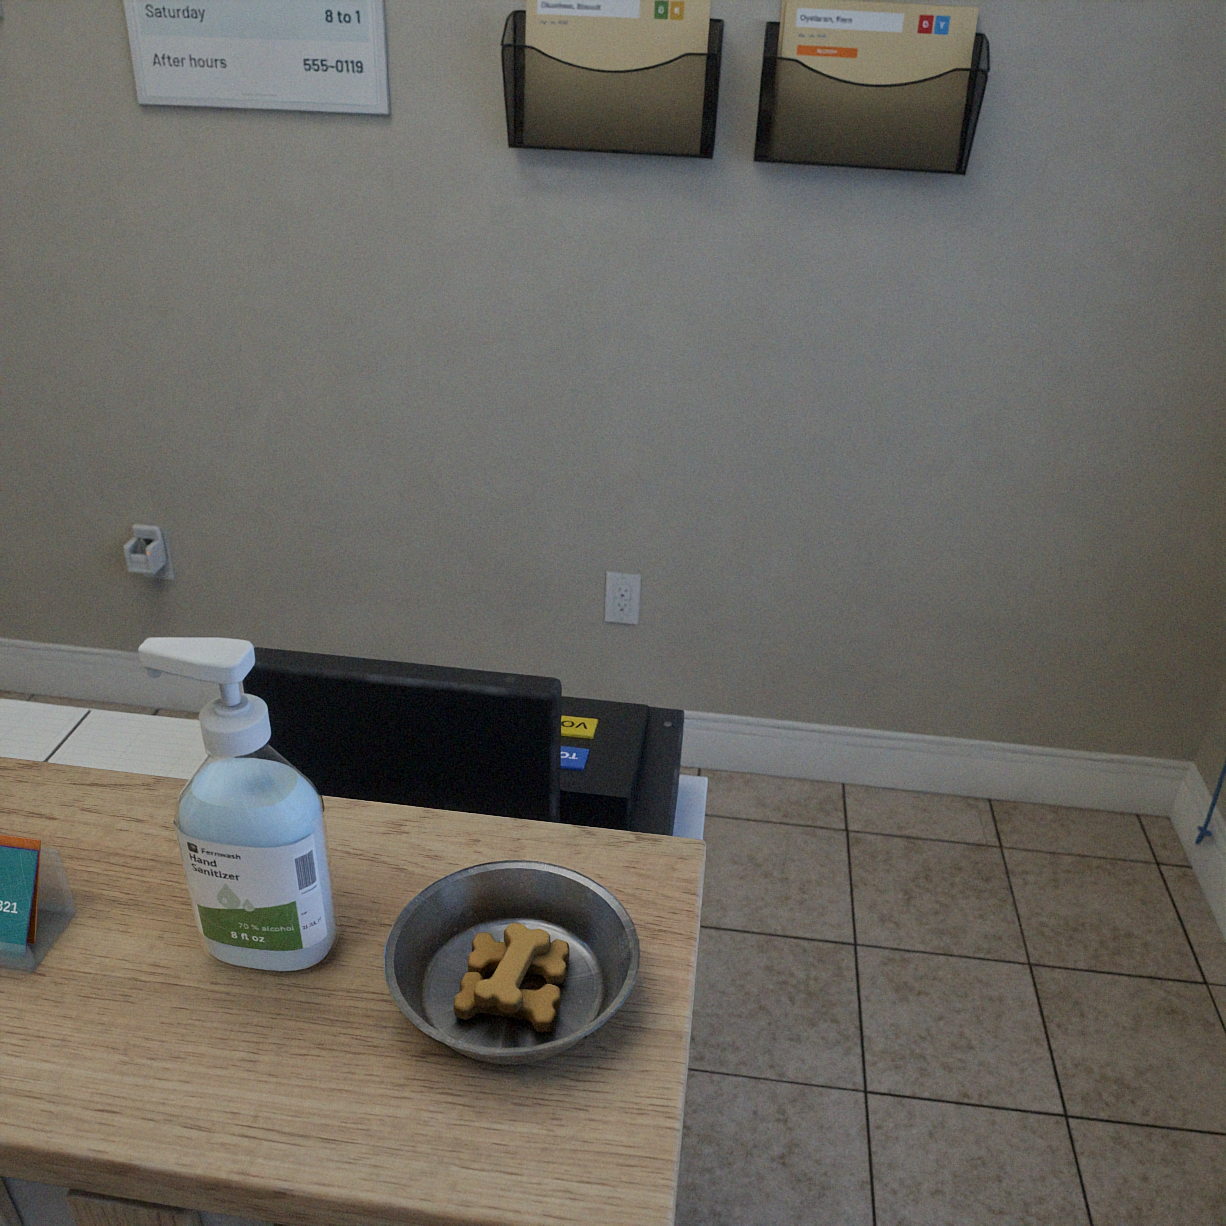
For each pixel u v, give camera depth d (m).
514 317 2.003
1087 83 1.699
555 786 0.845
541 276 1.960
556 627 2.318
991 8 1.667
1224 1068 1.795
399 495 2.212
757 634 2.264
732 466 2.091
